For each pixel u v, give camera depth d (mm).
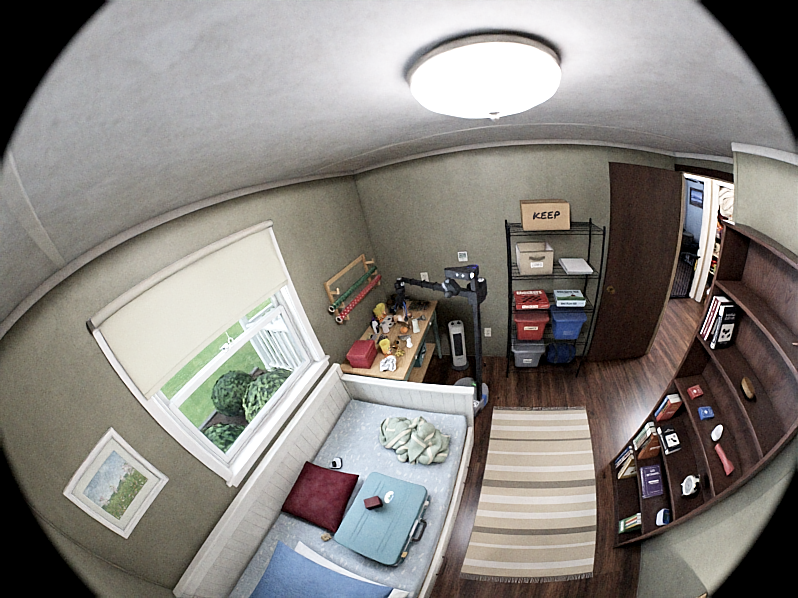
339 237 1906
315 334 1641
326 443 1475
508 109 353
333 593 463
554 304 2039
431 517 932
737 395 229
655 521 434
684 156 781
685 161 797
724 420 324
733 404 294
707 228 1574
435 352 2883
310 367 1629
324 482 1102
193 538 502
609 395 1681
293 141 626
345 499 1034
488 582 742
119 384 468
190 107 192
